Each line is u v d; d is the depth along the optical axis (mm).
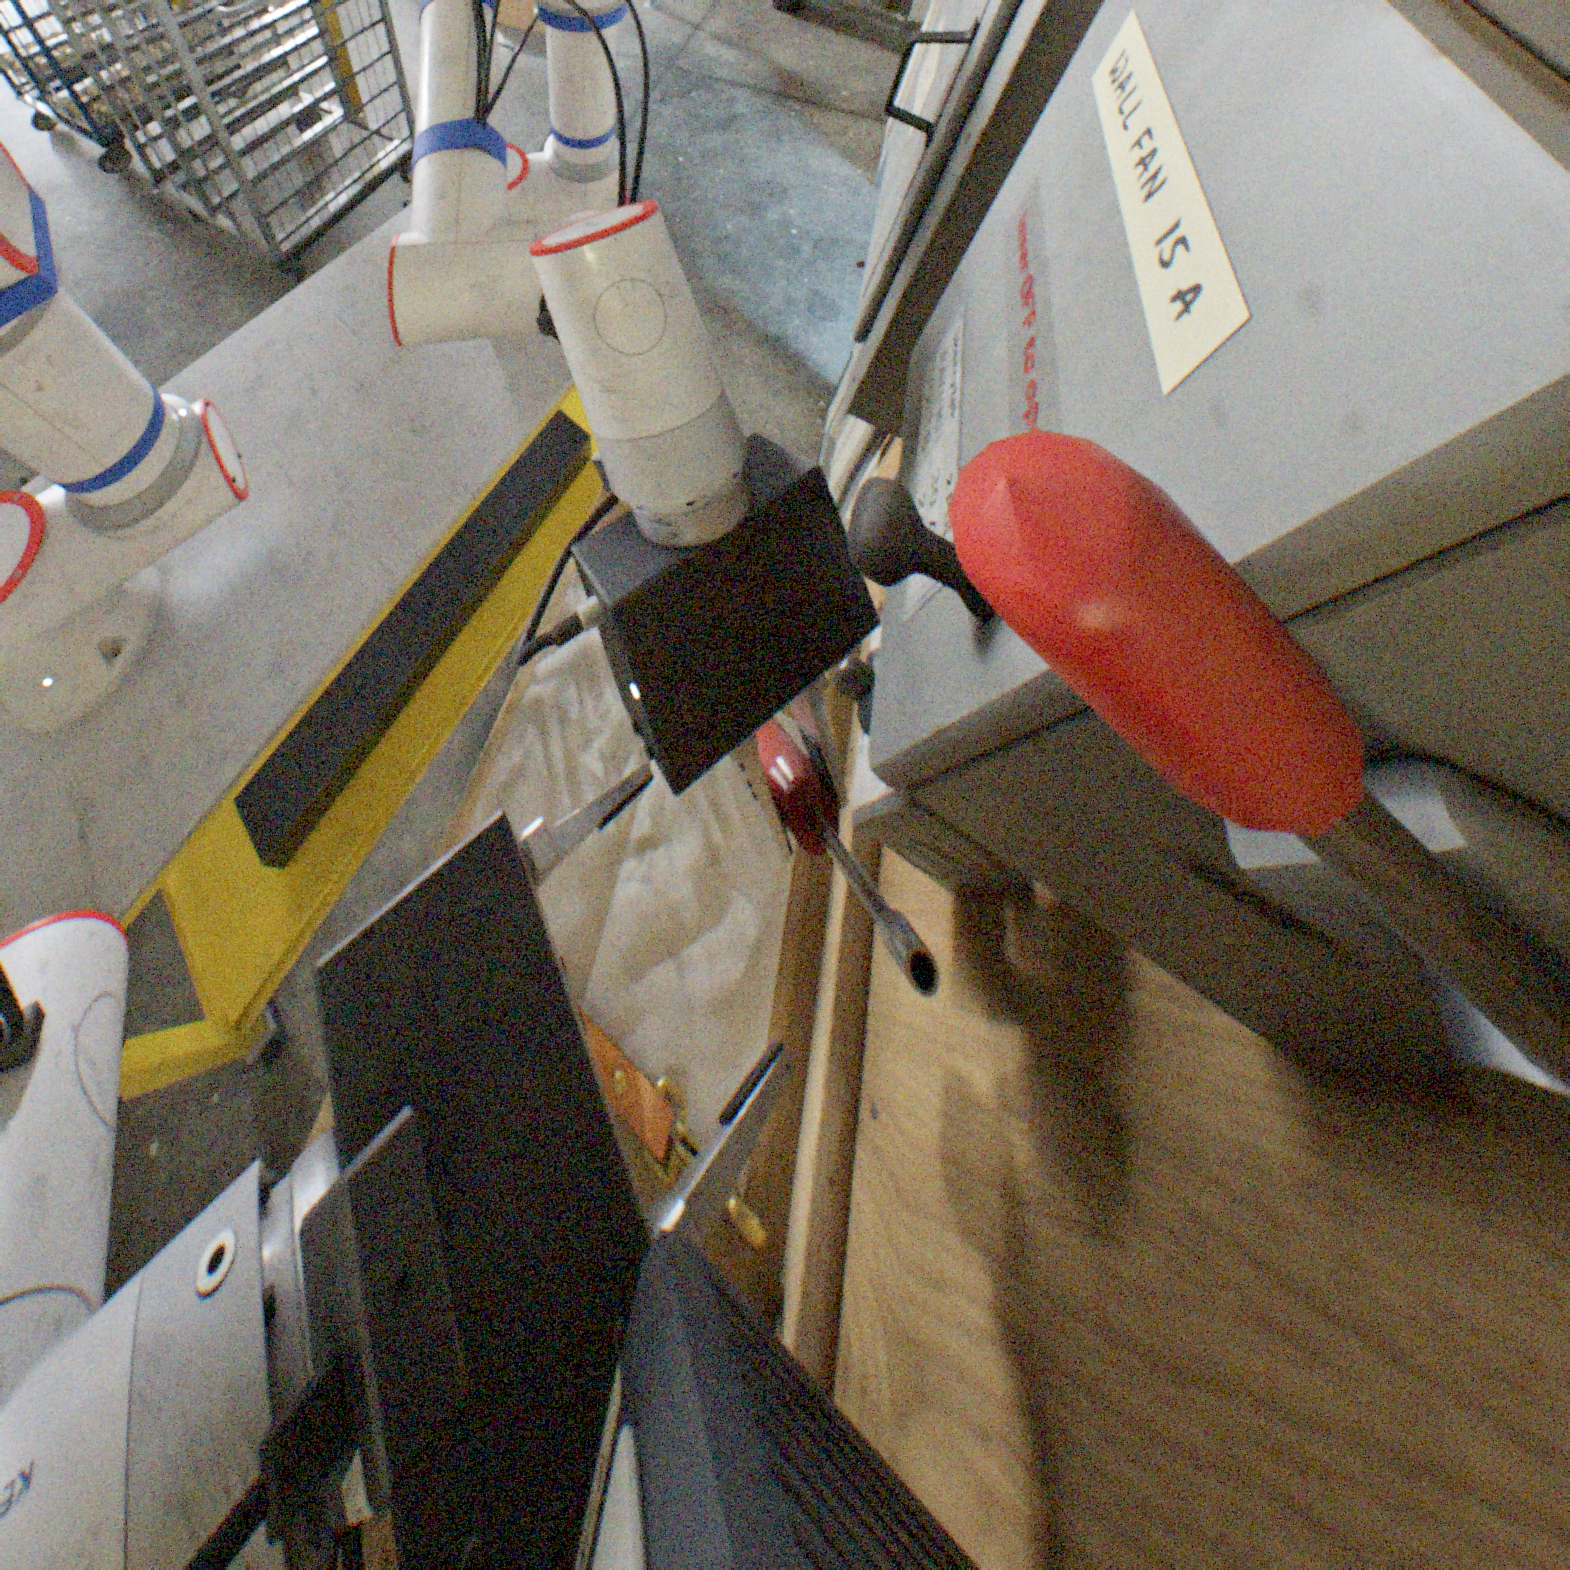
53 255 416
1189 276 109
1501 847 77
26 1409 172
